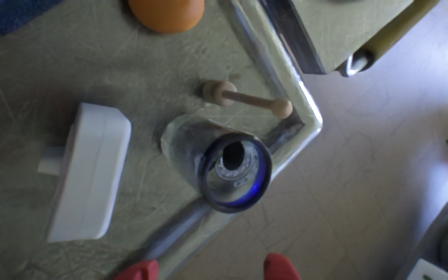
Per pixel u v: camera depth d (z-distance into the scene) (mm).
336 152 1555
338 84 1540
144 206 250
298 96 297
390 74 1728
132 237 247
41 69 212
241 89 288
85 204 168
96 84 229
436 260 1587
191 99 265
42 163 178
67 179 164
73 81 222
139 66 243
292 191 1430
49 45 214
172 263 244
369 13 338
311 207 1491
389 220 1785
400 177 1815
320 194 1515
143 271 95
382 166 1731
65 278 227
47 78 214
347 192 1606
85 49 225
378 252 1751
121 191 241
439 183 2019
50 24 214
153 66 249
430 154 1953
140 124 246
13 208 210
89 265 233
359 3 330
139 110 245
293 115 305
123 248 244
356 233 1654
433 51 1917
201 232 254
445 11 1962
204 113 272
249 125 294
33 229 216
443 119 2006
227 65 280
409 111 1827
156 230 256
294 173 1431
